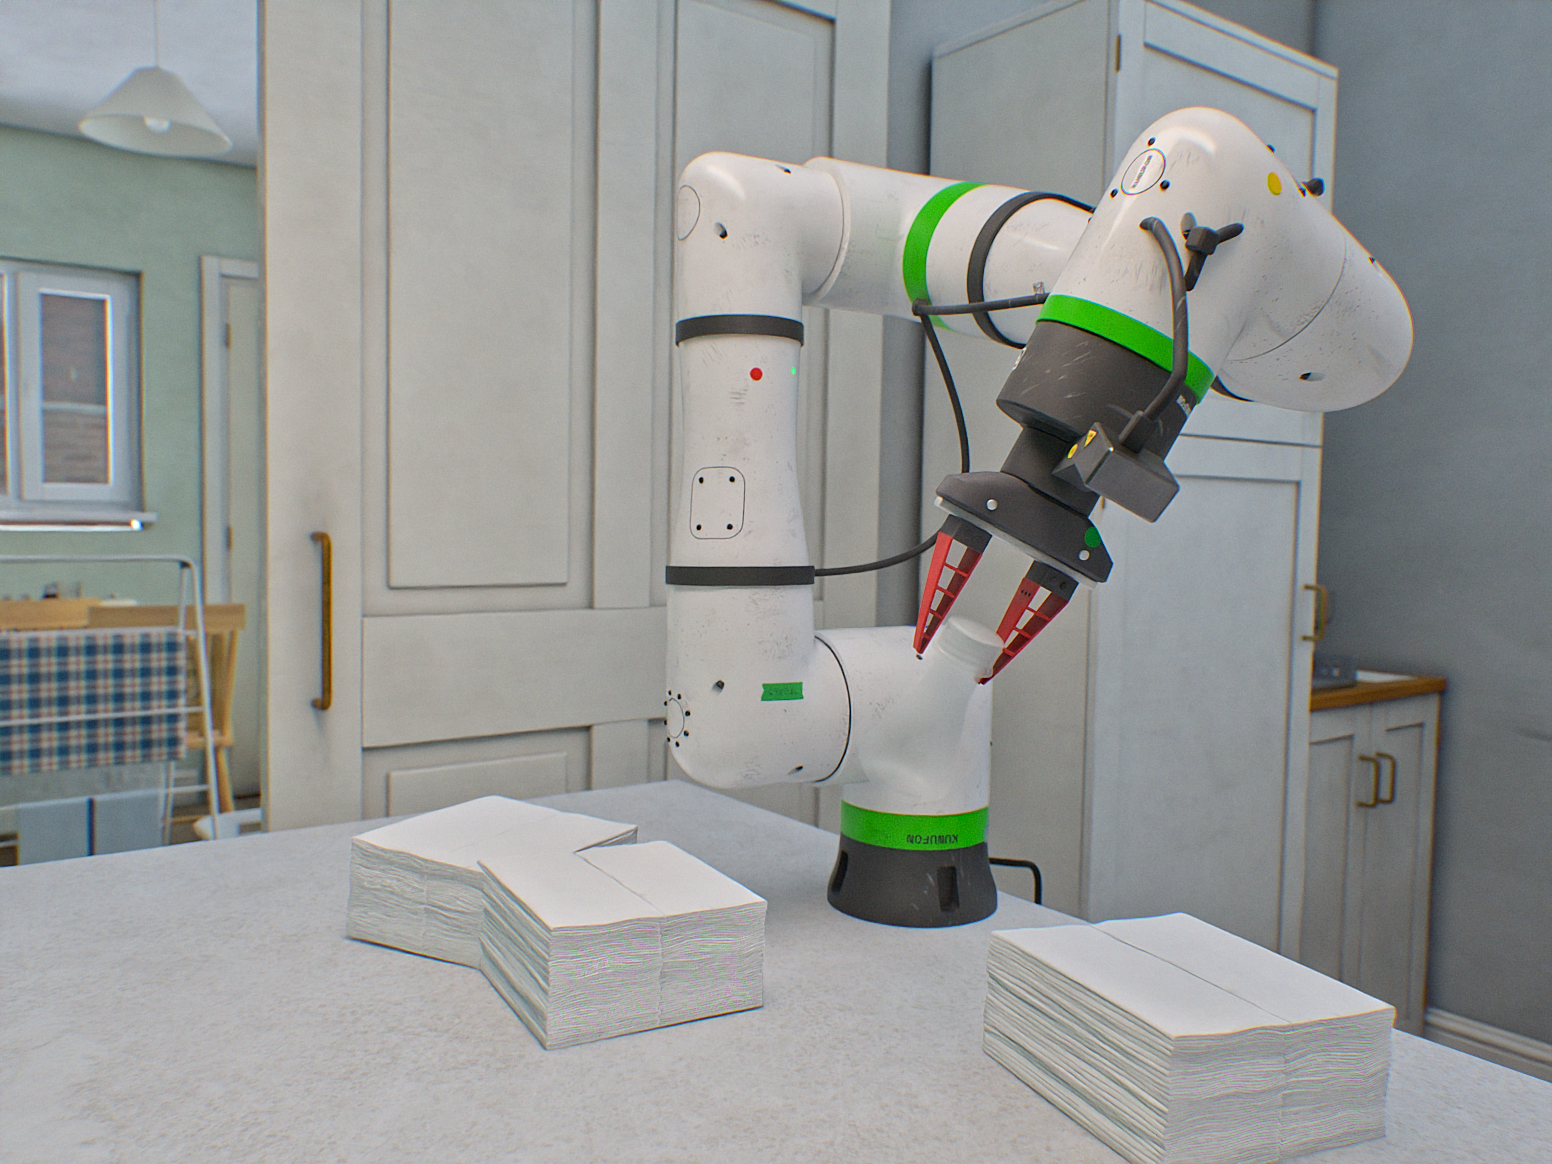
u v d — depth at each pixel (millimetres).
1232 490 2045
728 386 992
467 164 1575
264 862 1231
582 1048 821
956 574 727
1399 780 2526
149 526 4637
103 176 4481
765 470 999
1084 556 703
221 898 1117
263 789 1485
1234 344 719
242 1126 710
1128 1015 693
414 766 1584
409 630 1558
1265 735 2146
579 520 1706
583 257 1687
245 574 4854
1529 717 2484
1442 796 2622
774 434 1004
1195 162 656
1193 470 1965
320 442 1479
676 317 1774
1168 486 605
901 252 1045
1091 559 706
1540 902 2475
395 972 948
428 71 1538
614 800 1520
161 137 3225
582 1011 827
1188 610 1990
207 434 4725
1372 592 2732
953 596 712
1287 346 717
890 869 1083
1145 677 1932
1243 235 656
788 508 1010
